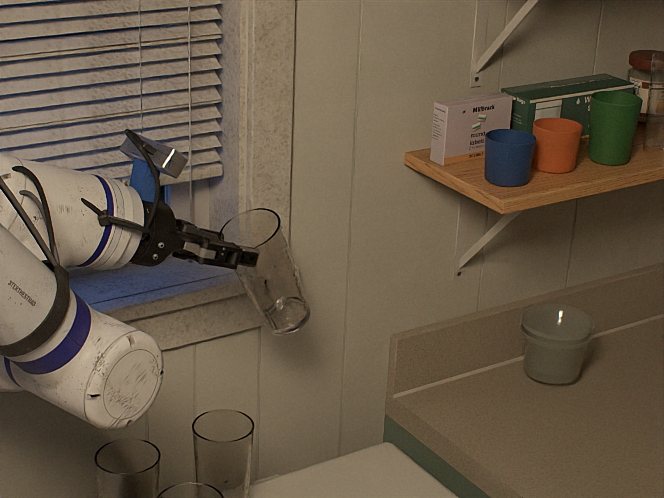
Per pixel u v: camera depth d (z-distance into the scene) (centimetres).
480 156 173.0
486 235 181.2
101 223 125.6
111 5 146.4
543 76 184.2
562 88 180.9
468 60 175.0
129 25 147.7
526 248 195.6
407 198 178.0
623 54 191.9
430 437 181.6
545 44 182.1
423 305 187.5
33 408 156.0
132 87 151.7
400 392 189.0
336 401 184.7
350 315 180.0
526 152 160.7
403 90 170.4
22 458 157.8
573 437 179.6
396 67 168.3
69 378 113.5
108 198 127.3
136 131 154.9
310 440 184.6
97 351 113.0
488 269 192.5
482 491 172.9
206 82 156.5
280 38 154.9
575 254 202.6
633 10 189.6
